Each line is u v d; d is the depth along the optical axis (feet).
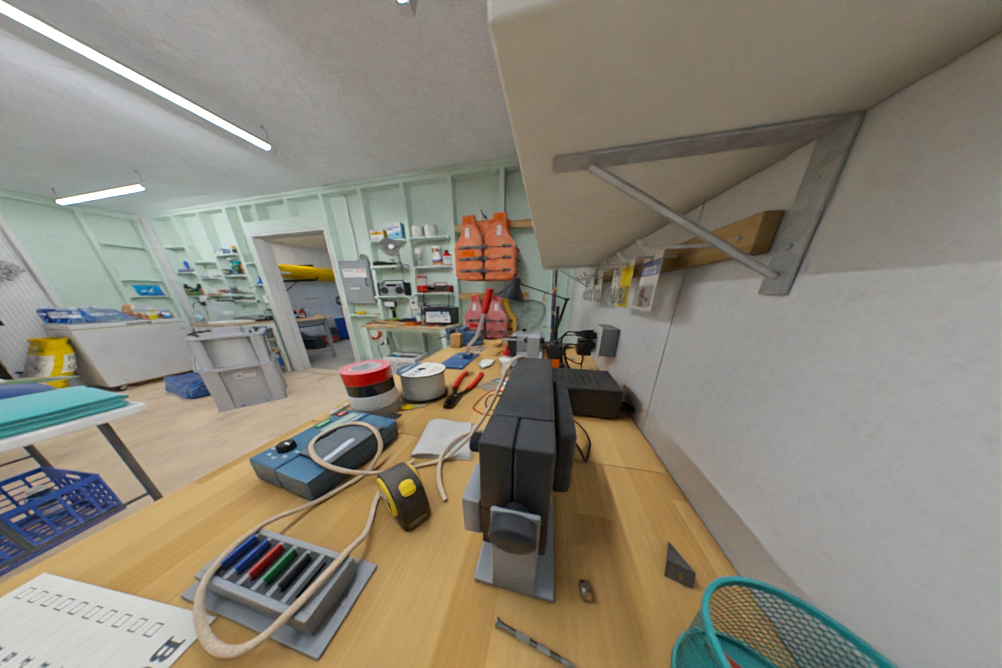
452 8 2.507
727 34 0.330
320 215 6.805
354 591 0.642
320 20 2.602
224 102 3.681
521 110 0.463
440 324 6.435
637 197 0.633
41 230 7.162
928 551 0.365
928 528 0.367
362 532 0.812
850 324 0.478
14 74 3.185
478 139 4.628
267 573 0.609
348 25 2.653
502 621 0.587
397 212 6.520
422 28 2.691
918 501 0.378
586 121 0.494
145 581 0.679
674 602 0.619
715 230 0.817
